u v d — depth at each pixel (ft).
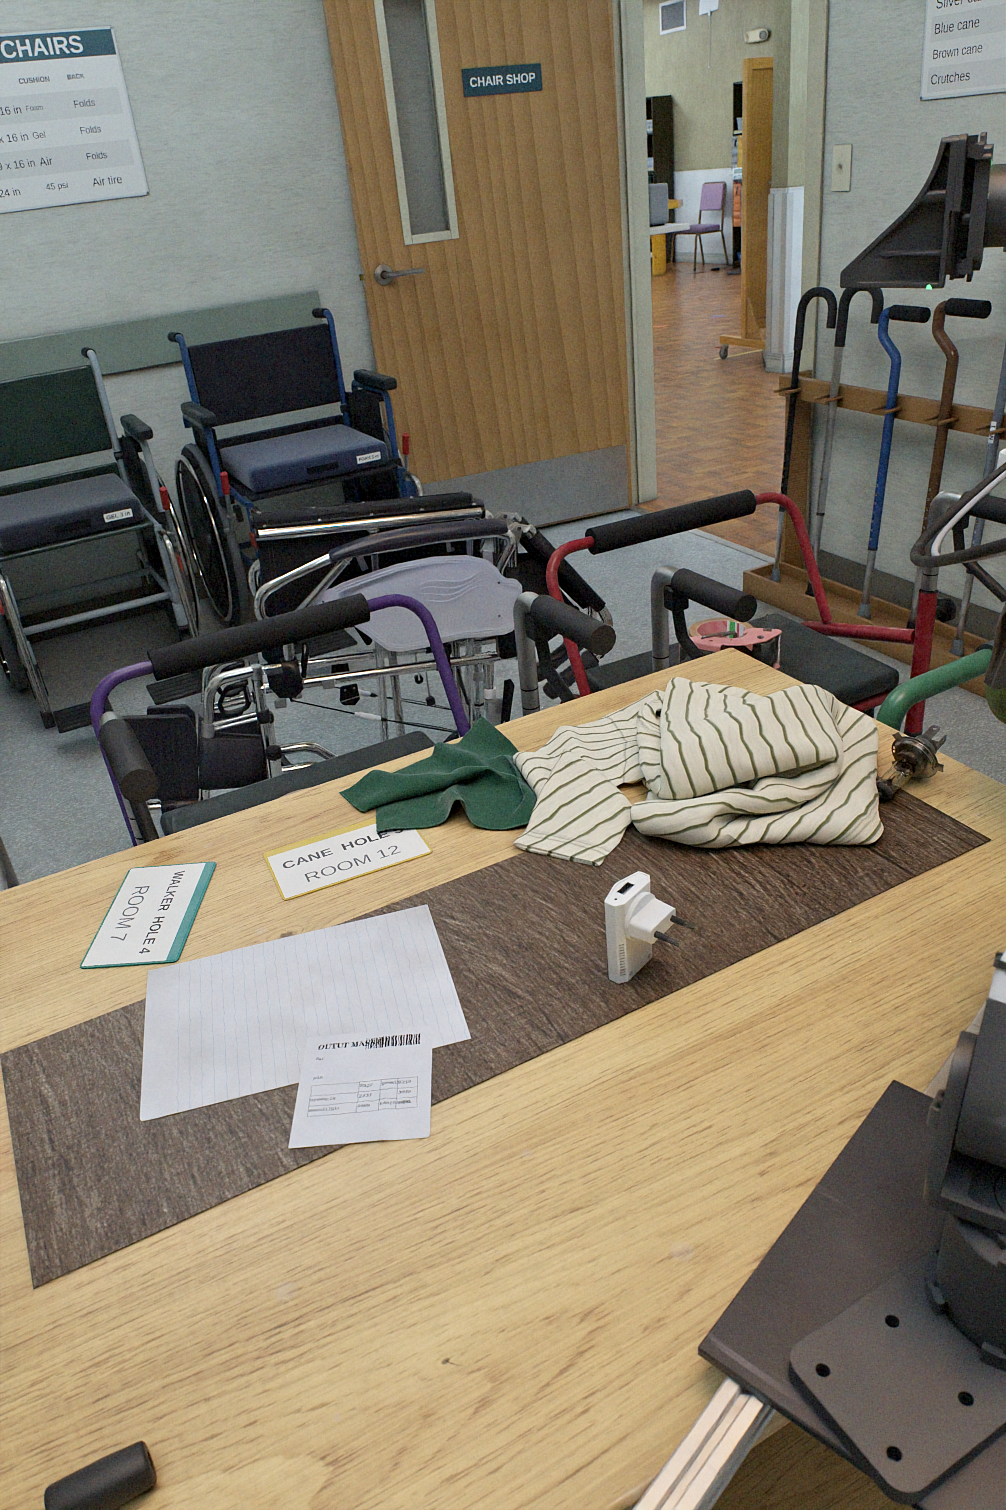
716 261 41.145
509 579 6.601
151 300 10.992
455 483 12.874
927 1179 1.379
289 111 10.866
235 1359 1.636
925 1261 1.542
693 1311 1.635
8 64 9.577
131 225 10.619
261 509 12.458
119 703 10.161
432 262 11.646
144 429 9.445
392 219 11.295
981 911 2.391
